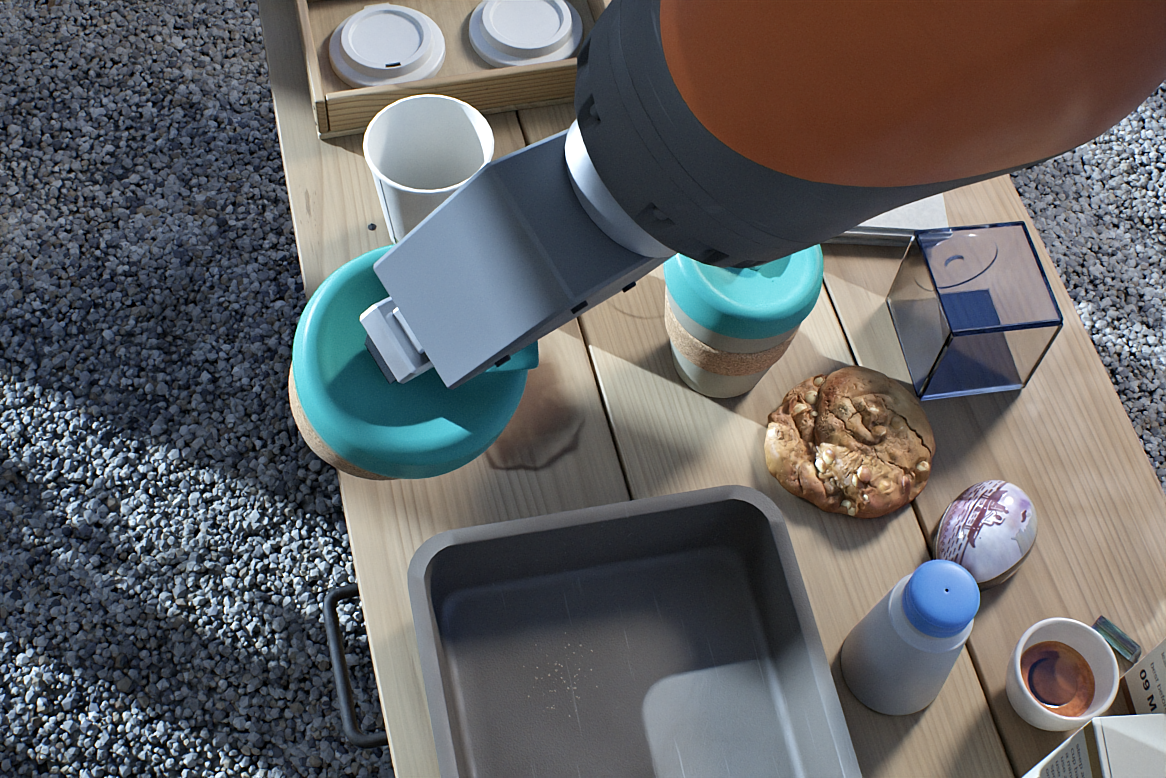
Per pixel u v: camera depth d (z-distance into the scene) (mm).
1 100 2092
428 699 720
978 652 812
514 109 1002
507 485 849
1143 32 314
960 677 803
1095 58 319
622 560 819
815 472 851
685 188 405
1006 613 826
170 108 2114
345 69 997
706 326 800
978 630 819
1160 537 859
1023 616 826
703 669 793
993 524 809
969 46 320
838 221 407
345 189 958
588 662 791
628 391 889
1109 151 2193
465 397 553
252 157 2070
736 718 779
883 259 957
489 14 1022
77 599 1692
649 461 864
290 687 1656
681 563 826
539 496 847
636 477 858
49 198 2000
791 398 875
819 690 737
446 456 540
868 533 848
